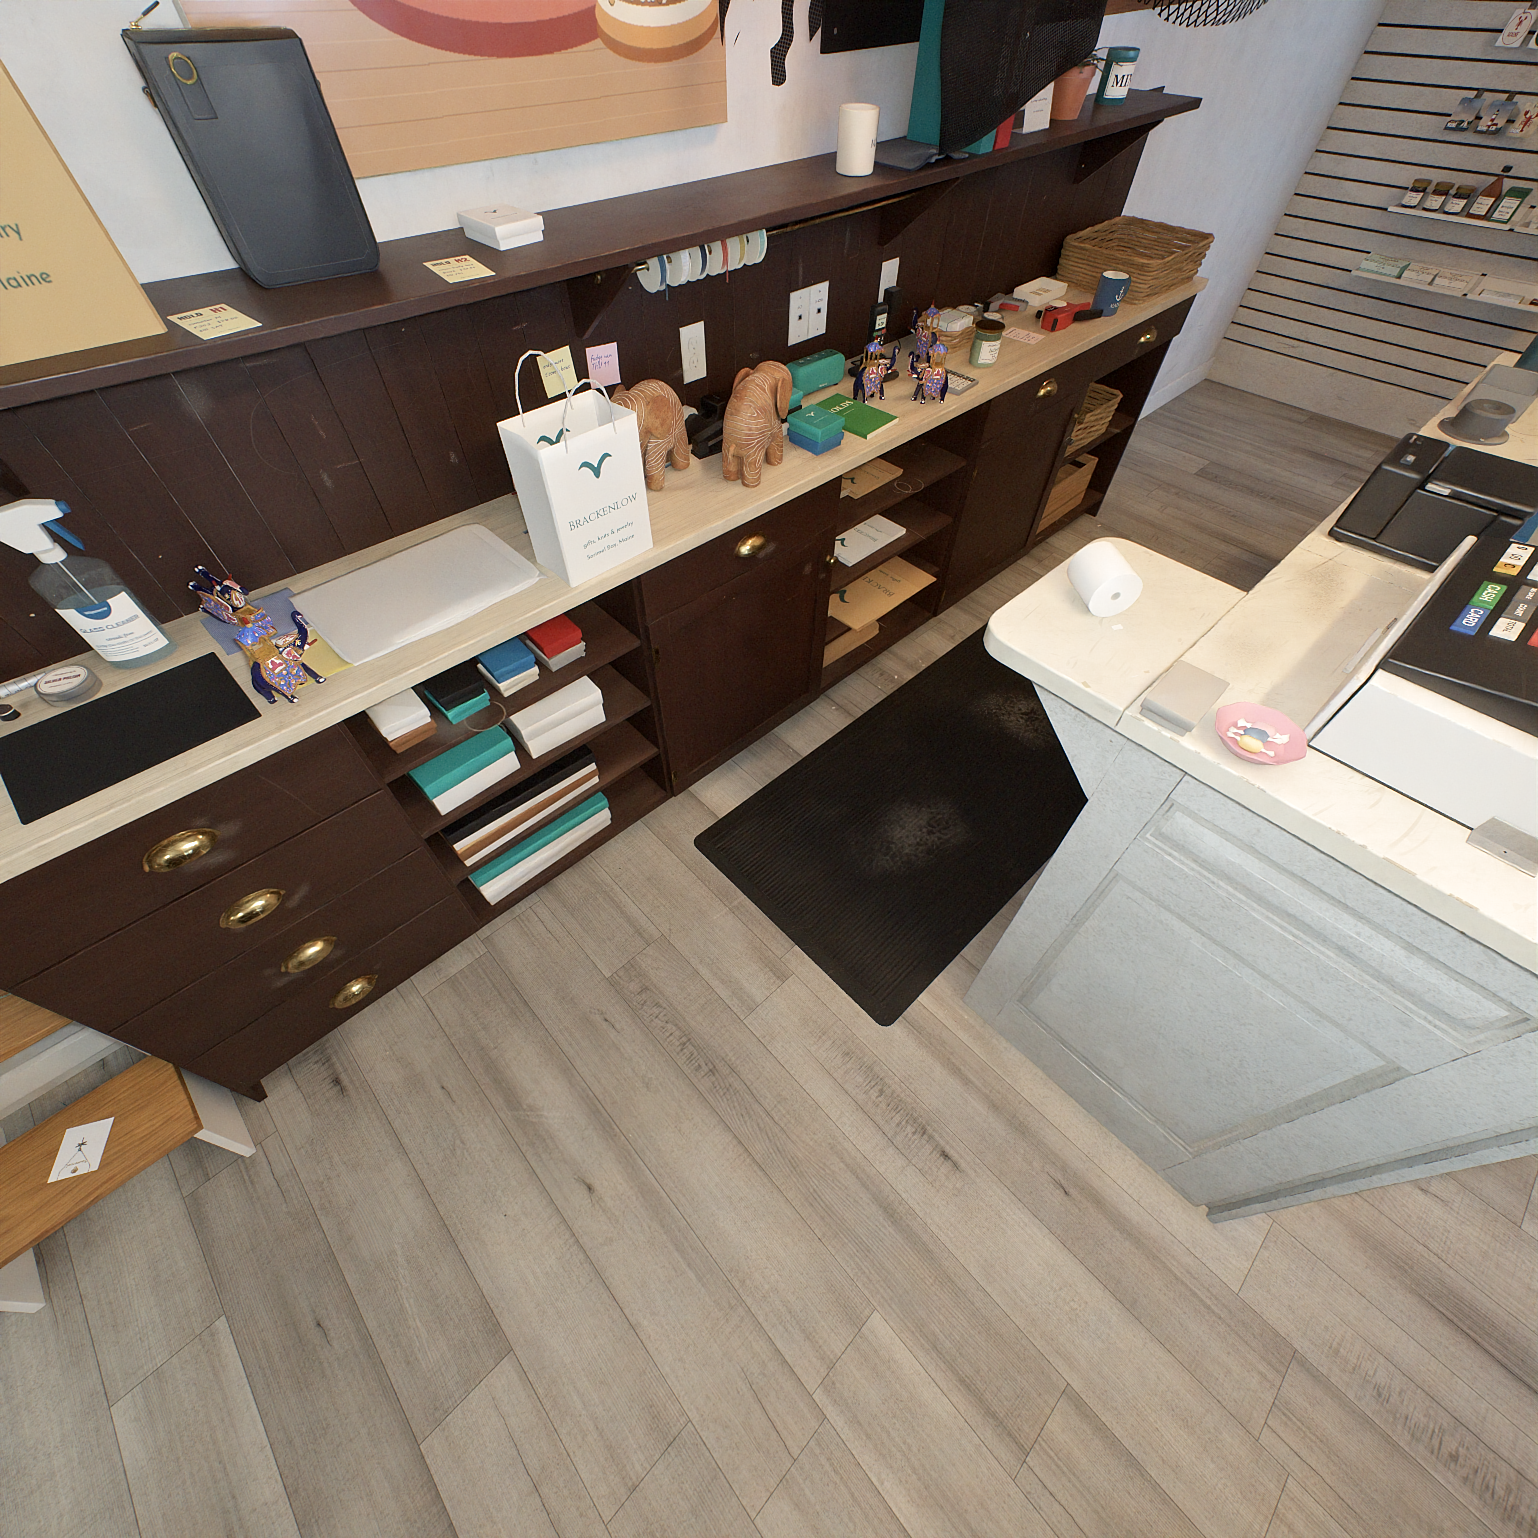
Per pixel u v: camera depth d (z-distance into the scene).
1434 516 1.020
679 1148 1.524
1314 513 3.196
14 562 1.051
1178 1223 1.458
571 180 1.263
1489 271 3.174
